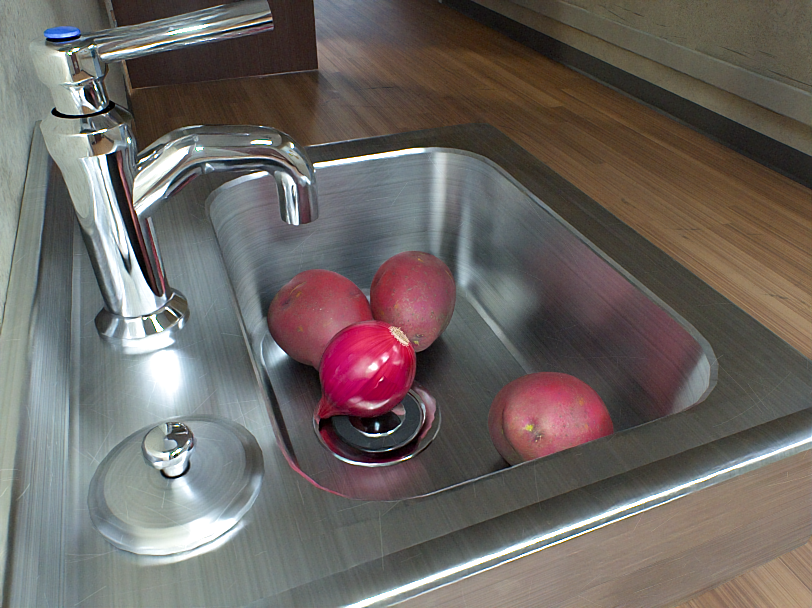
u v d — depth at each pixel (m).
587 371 0.444
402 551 0.242
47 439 0.251
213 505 0.250
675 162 2.513
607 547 0.265
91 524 0.251
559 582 0.267
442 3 4.731
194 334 0.345
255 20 0.288
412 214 0.572
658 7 2.834
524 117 2.890
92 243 0.311
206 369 0.323
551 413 0.360
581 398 0.371
